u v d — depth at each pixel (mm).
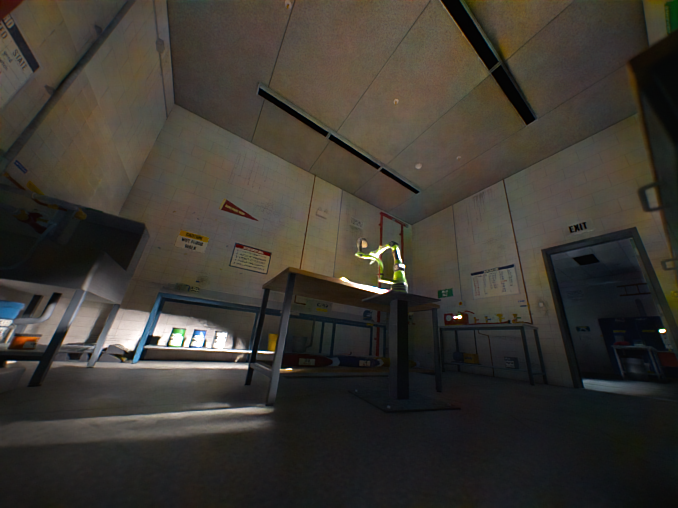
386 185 5122
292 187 4564
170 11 2601
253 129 3991
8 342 1704
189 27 2725
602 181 3411
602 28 2485
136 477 536
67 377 1502
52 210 1814
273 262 3955
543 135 3716
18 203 1506
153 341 2814
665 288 2699
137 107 2592
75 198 2035
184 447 693
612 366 8092
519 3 2352
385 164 4538
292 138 4112
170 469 577
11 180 1347
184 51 2960
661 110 368
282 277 1561
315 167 4750
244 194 3949
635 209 3060
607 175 3383
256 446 734
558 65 2823
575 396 2327
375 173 4792
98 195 2362
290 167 4655
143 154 3101
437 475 641
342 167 4696
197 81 3300
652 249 2854
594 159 3555
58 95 1477
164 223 3175
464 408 1458
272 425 925
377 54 2847
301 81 3203
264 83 3261
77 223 2071
